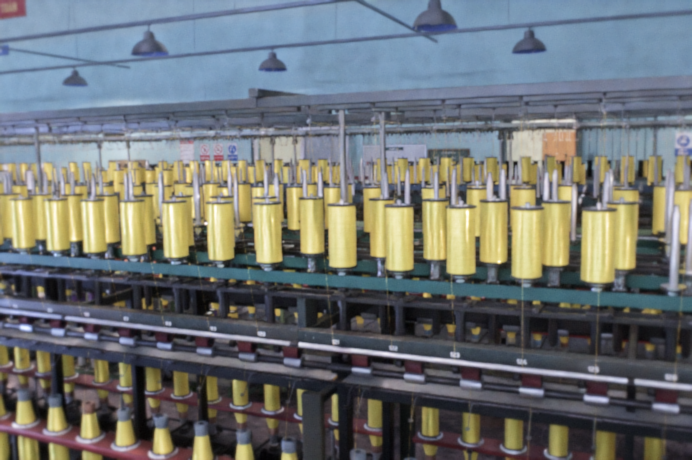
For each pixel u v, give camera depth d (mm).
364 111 2047
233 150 11407
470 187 2488
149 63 11907
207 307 3041
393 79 10127
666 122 3746
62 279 2371
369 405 2873
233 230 2315
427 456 2797
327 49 10502
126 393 3392
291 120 2754
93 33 12342
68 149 12915
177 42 11616
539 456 2587
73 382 3536
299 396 3005
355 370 2087
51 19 12716
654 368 1565
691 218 1722
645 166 6897
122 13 12022
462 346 1753
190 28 11476
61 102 12851
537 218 1670
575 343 4664
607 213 1594
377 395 2127
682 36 8505
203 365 2379
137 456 2377
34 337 2775
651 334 2266
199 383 3006
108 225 2491
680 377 1544
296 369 2319
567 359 1644
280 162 5611
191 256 2410
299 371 2298
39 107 13098
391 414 2659
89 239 2261
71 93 12723
